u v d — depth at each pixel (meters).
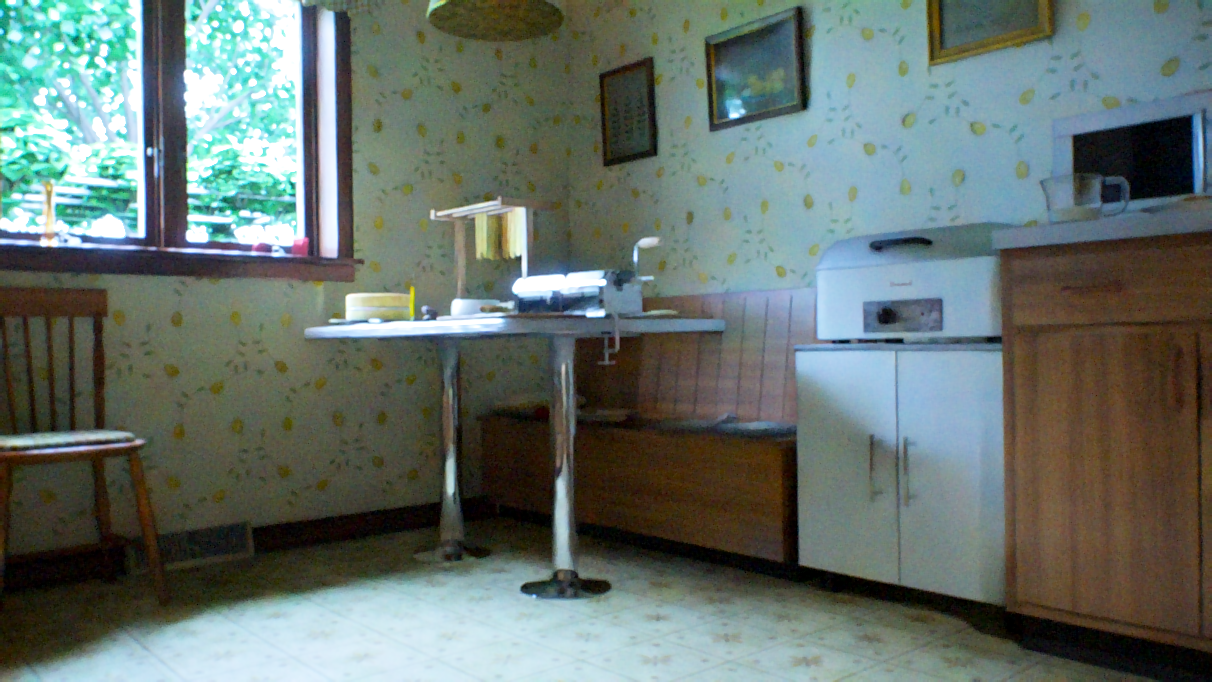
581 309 2.505
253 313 3.226
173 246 3.180
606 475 3.223
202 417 3.113
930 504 2.289
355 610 2.498
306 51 3.536
